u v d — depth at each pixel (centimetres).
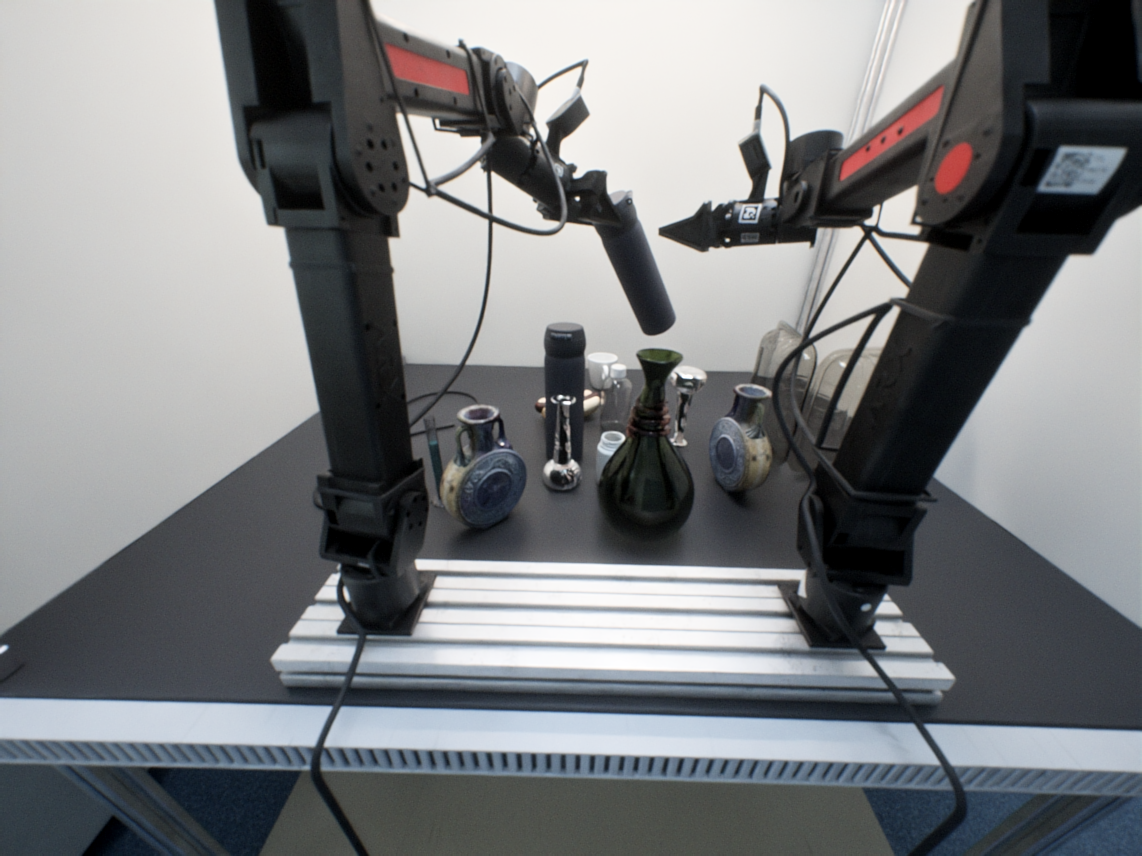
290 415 79.2
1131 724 35.2
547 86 87.3
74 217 45.2
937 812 97.8
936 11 71.6
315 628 37.2
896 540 33.2
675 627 38.0
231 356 65.6
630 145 92.0
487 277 50.3
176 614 42.7
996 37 20.4
